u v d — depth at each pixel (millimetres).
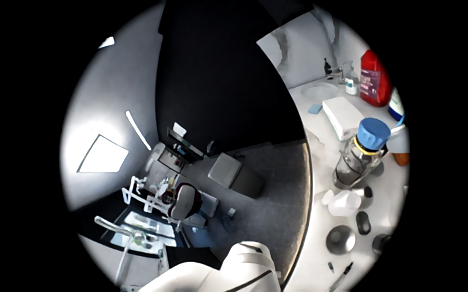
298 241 544
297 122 971
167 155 6383
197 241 1443
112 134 585
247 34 278
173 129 2416
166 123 2216
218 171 1005
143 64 374
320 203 166
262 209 1133
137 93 689
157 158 3935
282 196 1048
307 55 267
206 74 825
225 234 1211
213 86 996
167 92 1154
